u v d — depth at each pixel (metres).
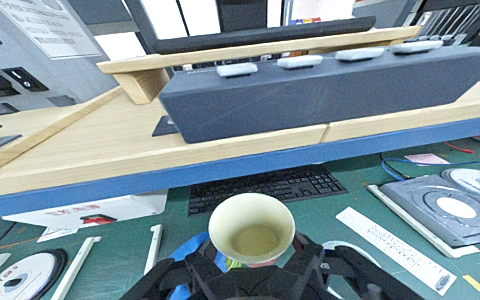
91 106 0.153
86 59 0.176
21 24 0.119
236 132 0.081
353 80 0.067
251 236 0.227
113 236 0.363
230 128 0.078
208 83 0.066
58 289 0.278
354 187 0.411
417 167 0.447
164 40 0.116
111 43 5.268
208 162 0.098
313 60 0.068
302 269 0.078
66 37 0.157
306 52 5.543
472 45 0.146
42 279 0.291
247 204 0.196
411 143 0.123
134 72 0.140
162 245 0.335
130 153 0.081
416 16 0.207
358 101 0.078
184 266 0.106
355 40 0.138
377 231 0.318
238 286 0.076
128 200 0.122
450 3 0.177
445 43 0.168
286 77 0.062
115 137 0.099
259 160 0.105
